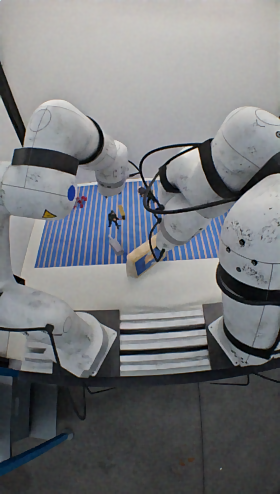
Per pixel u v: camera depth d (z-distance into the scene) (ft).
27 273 2.338
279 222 0.480
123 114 2.228
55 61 1.631
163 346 1.750
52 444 2.710
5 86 1.689
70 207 0.917
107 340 1.723
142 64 1.742
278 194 0.512
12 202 0.828
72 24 1.333
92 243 2.496
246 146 0.670
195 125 2.355
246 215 0.527
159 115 2.251
